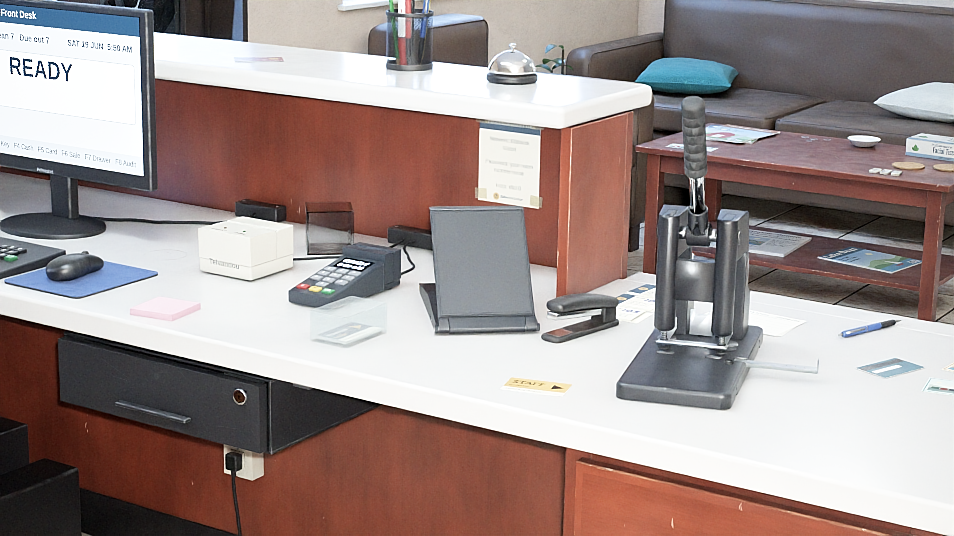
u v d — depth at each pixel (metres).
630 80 7.250
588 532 2.253
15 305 2.720
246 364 2.480
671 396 2.261
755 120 6.615
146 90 2.954
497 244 2.622
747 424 2.198
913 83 6.891
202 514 3.526
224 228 2.854
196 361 2.565
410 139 3.062
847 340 2.563
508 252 2.618
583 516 2.252
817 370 2.354
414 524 3.230
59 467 3.451
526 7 6.938
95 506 3.688
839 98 7.070
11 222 3.150
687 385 2.273
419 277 2.868
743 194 6.732
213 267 2.851
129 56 2.958
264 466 3.407
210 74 3.004
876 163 5.499
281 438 2.528
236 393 2.496
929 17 6.809
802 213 6.903
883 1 7.132
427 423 3.167
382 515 3.268
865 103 6.827
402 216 3.105
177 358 2.578
